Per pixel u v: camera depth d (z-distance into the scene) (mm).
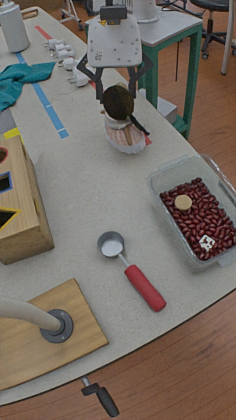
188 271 467
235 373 974
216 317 1106
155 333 422
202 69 1944
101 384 1010
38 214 451
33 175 552
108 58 483
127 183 566
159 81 1890
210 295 443
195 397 946
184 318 429
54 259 498
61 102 711
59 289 452
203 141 1580
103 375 1029
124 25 455
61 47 814
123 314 441
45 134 656
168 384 988
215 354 1029
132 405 955
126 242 503
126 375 1023
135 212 532
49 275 484
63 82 758
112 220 527
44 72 767
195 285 454
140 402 959
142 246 497
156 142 613
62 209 548
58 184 579
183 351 1051
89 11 440
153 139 618
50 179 587
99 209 541
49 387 388
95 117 669
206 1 1658
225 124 1637
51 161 612
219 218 491
